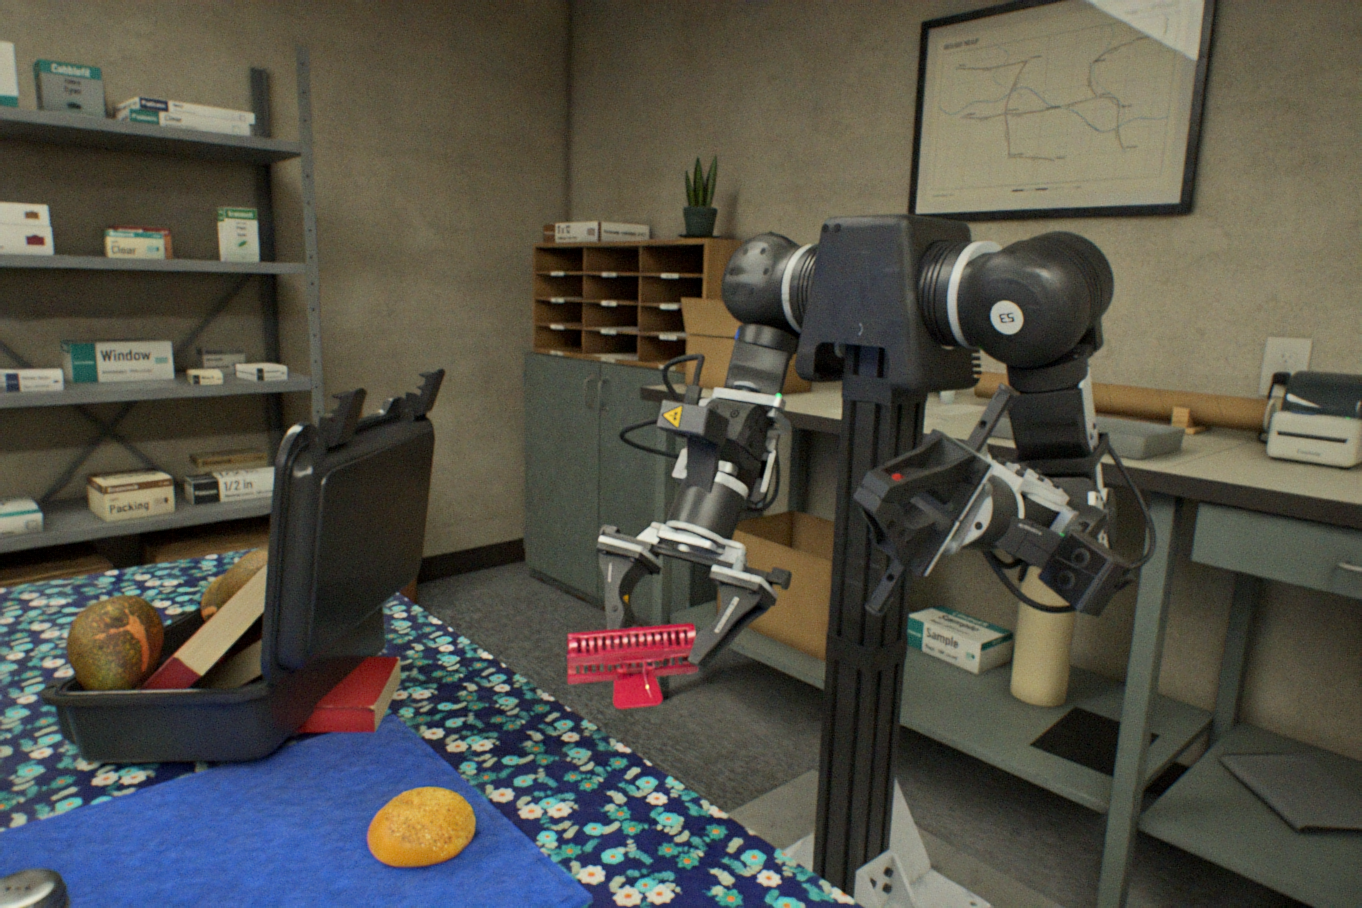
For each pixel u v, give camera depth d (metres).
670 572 2.459
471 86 3.259
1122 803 1.555
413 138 3.143
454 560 3.518
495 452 3.572
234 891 0.601
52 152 2.455
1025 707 1.979
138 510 2.422
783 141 2.756
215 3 2.665
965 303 0.770
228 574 0.848
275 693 0.745
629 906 0.605
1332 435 1.475
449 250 3.302
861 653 0.920
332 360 3.073
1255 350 1.869
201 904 0.587
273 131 2.831
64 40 2.434
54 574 2.302
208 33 2.665
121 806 0.691
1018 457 0.835
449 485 3.455
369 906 0.591
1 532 2.200
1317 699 1.848
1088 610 0.585
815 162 2.673
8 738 0.793
